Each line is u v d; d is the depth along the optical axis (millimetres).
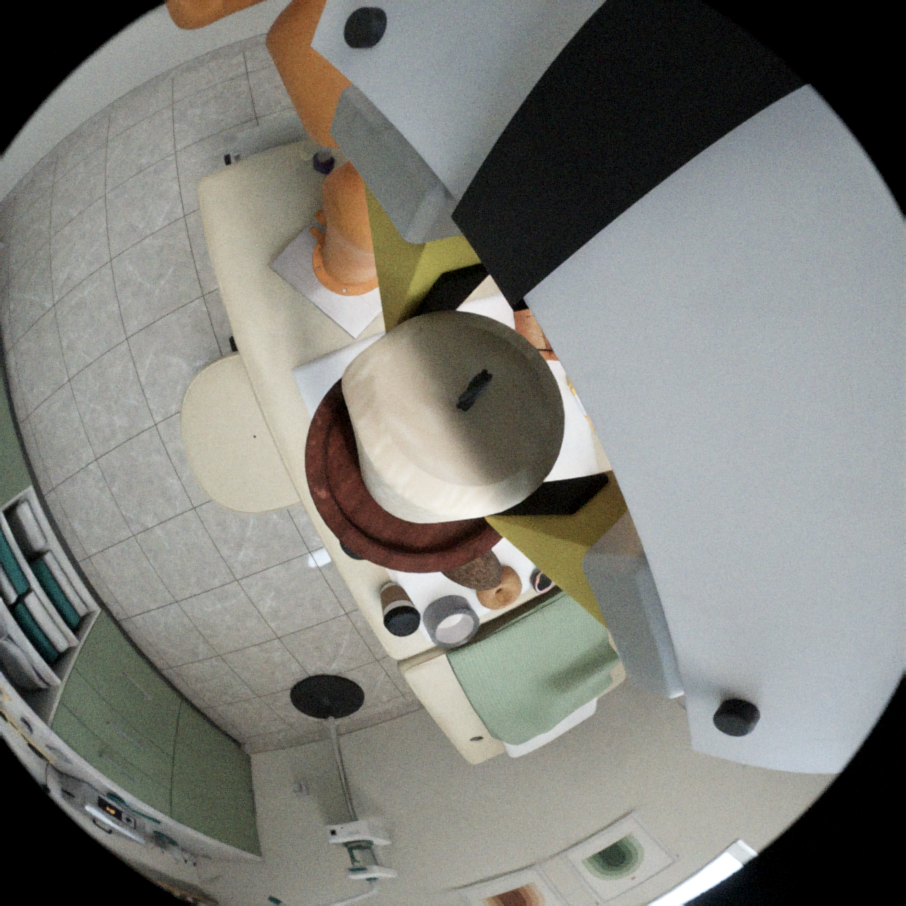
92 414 974
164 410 1081
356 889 604
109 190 753
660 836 549
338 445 120
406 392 68
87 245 792
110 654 917
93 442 995
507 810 975
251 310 523
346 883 637
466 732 925
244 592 1318
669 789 761
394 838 915
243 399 714
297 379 571
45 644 605
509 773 1165
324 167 464
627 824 688
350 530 110
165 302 993
